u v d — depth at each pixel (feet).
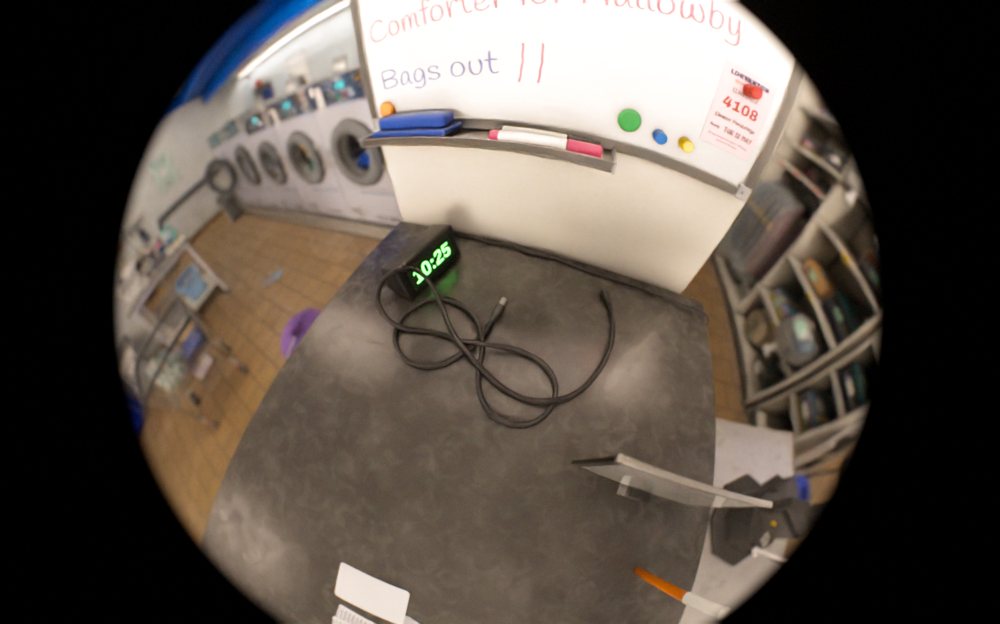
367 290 1.281
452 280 1.321
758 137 0.506
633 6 0.385
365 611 0.395
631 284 1.296
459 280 1.321
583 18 0.485
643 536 0.586
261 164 5.760
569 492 0.723
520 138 0.794
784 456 1.022
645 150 0.788
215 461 2.780
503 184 1.216
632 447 0.806
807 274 2.743
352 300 1.238
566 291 1.279
